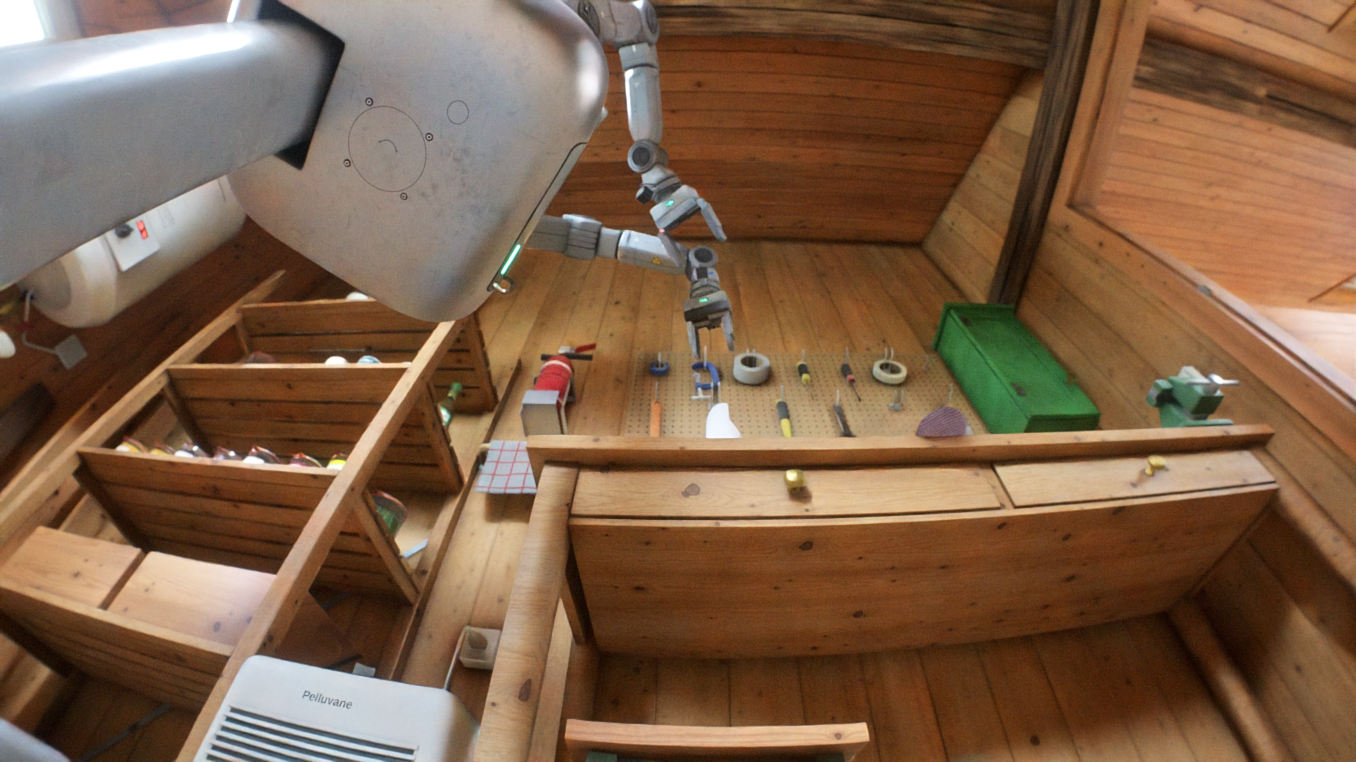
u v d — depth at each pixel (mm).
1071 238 1540
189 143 362
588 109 583
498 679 538
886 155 2189
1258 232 2301
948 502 740
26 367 1037
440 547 1191
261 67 408
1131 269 1257
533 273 2524
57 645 732
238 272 1935
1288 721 685
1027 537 752
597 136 2152
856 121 2024
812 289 2348
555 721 905
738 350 1944
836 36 1520
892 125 2026
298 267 2344
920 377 1755
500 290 722
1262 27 1259
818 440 812
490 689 528
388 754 463
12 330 991
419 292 691
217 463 870
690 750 502
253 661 534
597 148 2217
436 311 720
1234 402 932
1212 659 803
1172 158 1941
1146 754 743
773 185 2420
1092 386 1461
